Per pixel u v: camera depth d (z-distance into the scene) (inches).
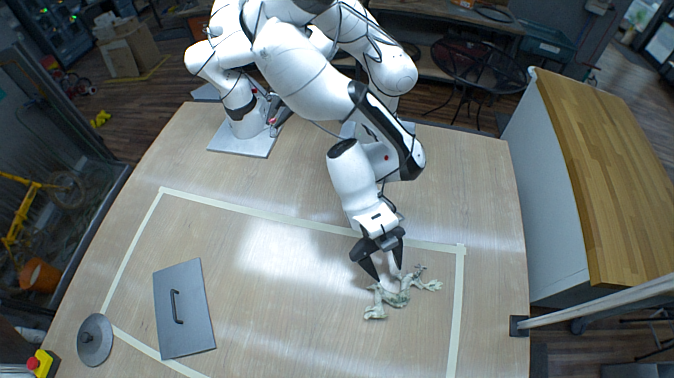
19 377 15.59
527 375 19.87
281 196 32.98
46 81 47.75
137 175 35.58
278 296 26.01
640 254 23.88
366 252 22.76
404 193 32.91
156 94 105.69
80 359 19.77
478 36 79.20
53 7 117.87
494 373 20.51
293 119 40.97
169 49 135.09
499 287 25.62
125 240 29.18
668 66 123.07
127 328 22.73
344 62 93.31
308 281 26.96
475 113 90.85
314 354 22.68
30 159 58.18
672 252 23.30
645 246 24.41
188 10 81.27
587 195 29.66
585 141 35.80
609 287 23.44
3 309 31.46
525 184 50.19
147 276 26.57
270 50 14.85
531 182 47.63
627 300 10.68
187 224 30.75
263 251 28.88
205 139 39.28
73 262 55.93
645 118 96.03
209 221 31.02
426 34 98.21
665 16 120.18
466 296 25.39
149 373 20.23
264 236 29.93
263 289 26.40
